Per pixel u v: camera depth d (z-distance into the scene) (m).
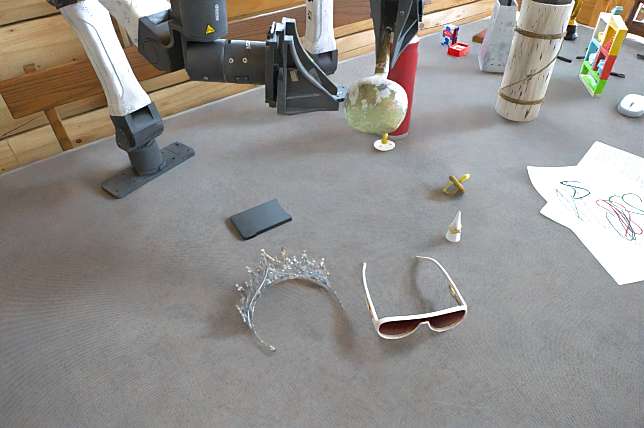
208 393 0.513
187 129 1.002
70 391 0.516
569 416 0.478
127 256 0.692
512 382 0.513
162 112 1.728
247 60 0.534
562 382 0.510
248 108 1.074
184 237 0.723
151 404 0.503
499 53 1.182
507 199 0.779
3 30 1.268
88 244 0.715
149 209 0.782
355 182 0.829
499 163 0.867
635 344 0.545
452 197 0.787
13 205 0.801
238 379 0.527
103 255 0.695
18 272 0.669
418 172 0.849
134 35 0.573
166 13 0.579
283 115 1.041
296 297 0.622
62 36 1.365
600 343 0.548
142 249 0.703
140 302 0.620
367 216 0.753
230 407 0.500
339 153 0.907
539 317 0.583
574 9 1.372
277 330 0.580
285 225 0.740
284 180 0.839
